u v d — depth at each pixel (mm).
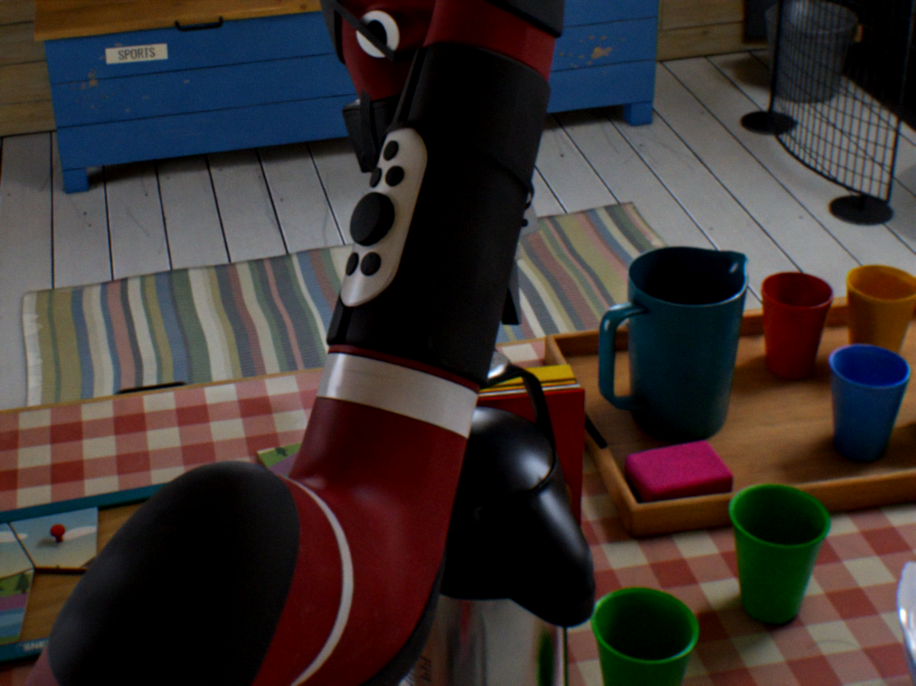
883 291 1659
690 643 1171
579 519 1433
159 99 3717
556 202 3607
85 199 3765
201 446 1602
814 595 1351
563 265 3328
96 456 1597
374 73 994
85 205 3735
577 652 1306
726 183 3643
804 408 1590
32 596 1403
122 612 637
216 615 629
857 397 1465
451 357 800
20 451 1612
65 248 3543
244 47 3690
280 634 643
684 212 3526
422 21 957
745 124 3919
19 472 1580
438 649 989
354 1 981
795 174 3664
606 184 3675
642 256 1563
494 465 957
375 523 755
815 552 1279
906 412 1574
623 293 3209
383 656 742
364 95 1009
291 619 648
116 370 3058
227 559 640
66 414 1668
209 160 3924
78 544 1457
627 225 3465
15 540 1467
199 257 3467
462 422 810
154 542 651
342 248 3446
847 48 3979
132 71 3673
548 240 3425
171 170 3883
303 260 3406
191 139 3777
